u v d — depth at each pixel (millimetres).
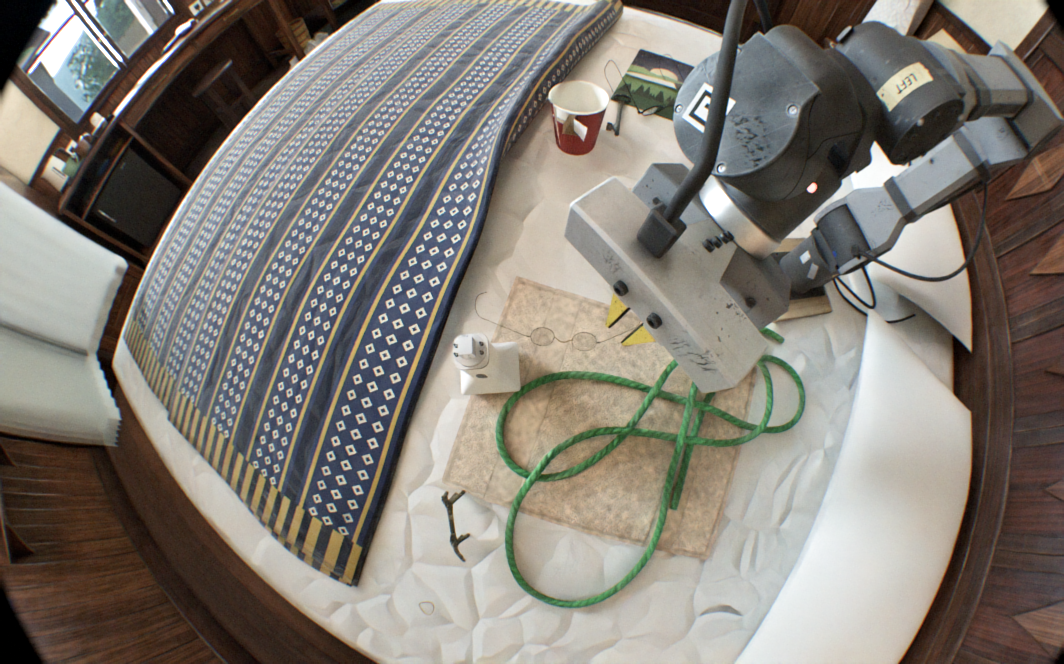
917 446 255
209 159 1272
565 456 371
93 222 623
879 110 79
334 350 397
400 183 463
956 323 343
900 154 86
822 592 240
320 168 482
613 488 361
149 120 818
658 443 373
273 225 453
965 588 177
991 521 190
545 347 403
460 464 368
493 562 342
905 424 273
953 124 62
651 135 501
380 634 307
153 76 552
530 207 459
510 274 432
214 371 386
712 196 165
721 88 65
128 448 812
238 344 399
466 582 334
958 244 336
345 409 377
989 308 317
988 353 309
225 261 438
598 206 116
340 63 599
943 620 183
